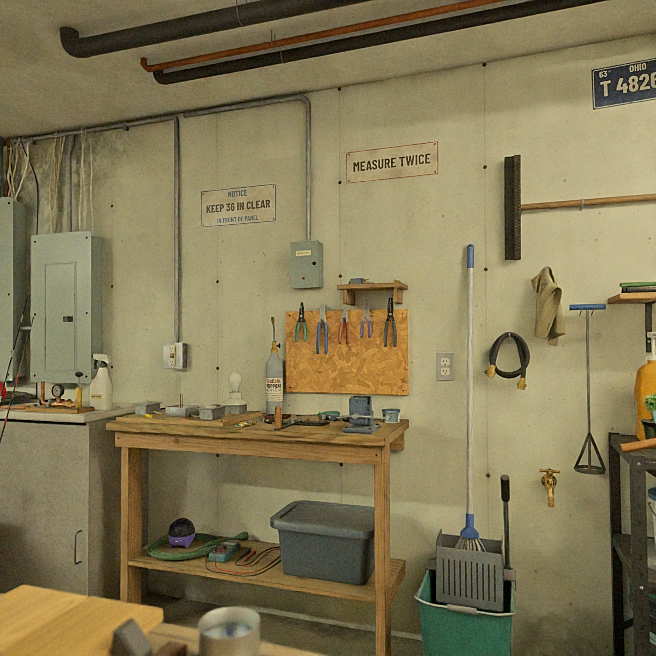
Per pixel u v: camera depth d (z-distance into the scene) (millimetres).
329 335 2362
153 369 2680
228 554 2257
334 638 2250
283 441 2002
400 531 2268
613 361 2017
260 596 2473
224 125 2568
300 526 2051
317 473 2391
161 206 2677
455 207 2212
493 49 2086
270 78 2302
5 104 2556
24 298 2941
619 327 2012
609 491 2016
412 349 2261
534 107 2120
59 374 2747
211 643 770
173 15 1860
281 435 1972
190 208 2623
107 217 2783
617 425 2010
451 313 2211
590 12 1861
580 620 2043
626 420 2001
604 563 2019
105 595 2385
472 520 2053
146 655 753
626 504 1998
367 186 2335
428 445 2234
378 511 1920
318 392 2375
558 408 2076
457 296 2204
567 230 2074
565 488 2064
